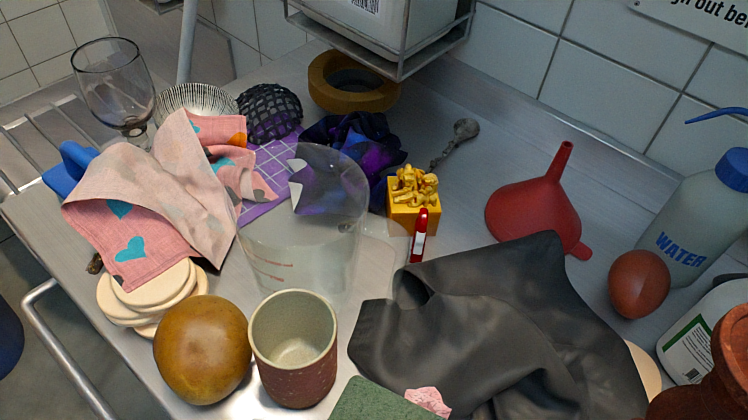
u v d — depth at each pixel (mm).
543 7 591
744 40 468
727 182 455
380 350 460
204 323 415
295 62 788
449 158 665
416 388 444
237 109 644
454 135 696
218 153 601
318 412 441
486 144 688
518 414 442
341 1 605
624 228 603
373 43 594
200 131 601
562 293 533
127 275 455
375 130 631
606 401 451
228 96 658
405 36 556
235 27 1073
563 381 423
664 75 541
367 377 465
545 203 547
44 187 591
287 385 391
